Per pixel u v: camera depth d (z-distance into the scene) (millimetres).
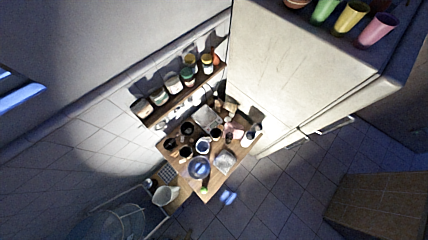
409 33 465
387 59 425
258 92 817
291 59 537
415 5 527
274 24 493
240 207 1625
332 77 479
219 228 1537
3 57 301
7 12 271
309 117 677
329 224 1592
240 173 1775
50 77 376
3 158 389
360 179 1556
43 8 299
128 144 790
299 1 433
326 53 443
